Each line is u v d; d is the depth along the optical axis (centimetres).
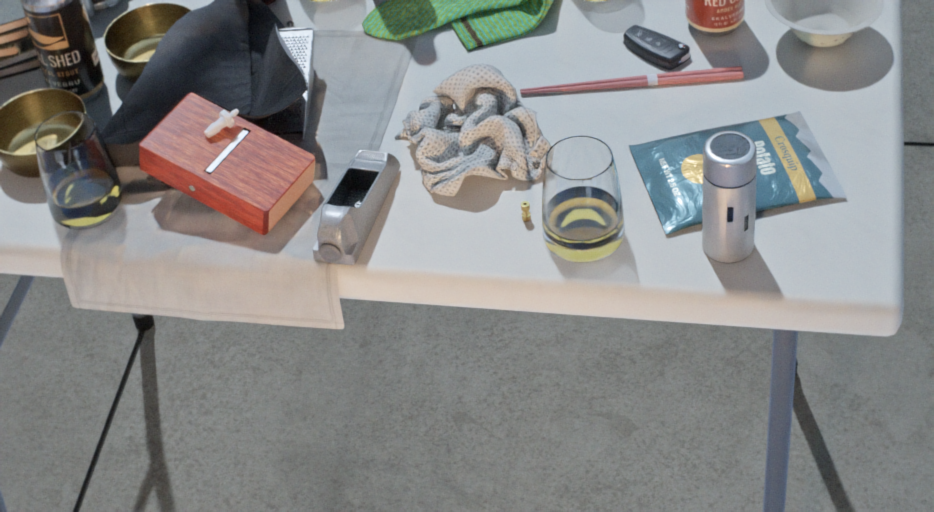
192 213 172.7
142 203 174.5
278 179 169.2
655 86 181.1
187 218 172.2
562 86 181.6
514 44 188.4
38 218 174.4
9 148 182.7
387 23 192.0
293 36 184.1
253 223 168.7
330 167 175.9
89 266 170.4
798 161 168.6
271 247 168.0
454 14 191.2
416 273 164.2
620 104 179.4
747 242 159.9
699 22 185.0
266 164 170.2
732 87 179.9
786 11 183.9
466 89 175.3
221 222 171.3
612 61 184.8
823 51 183.1
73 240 171.3
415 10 193.5
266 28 193.9
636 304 160.7
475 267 163.7
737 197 155.2
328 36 192.3
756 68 181.9
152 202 174.5
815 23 185.9
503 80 175.3
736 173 153.2
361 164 171.3
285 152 171.6
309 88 181.1
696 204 165.5
